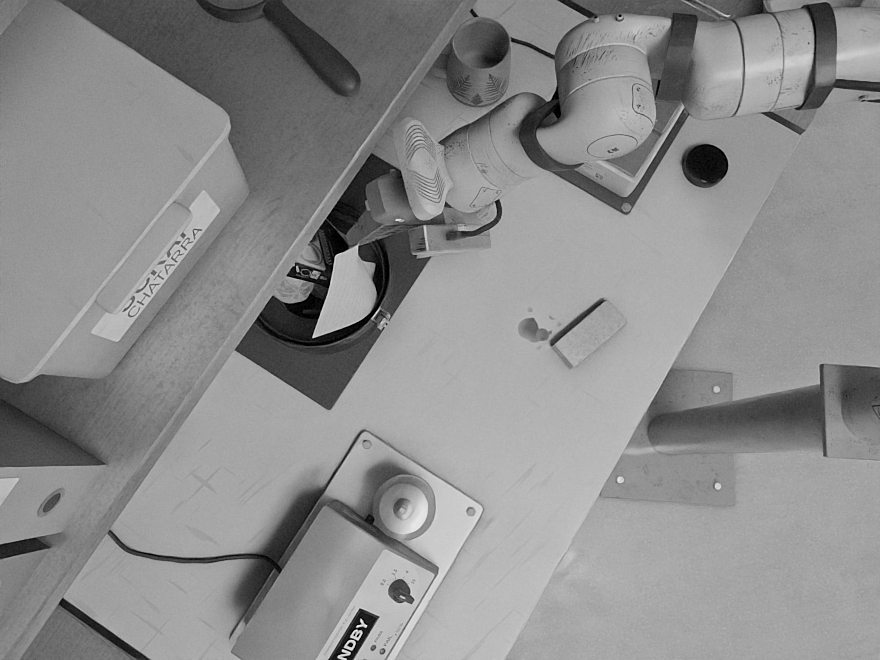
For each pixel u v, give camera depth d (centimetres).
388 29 55.6
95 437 49.4
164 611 89.6
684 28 48.2
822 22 46.2
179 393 50.0
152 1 56.0
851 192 198.9
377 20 55.8
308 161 53.5
